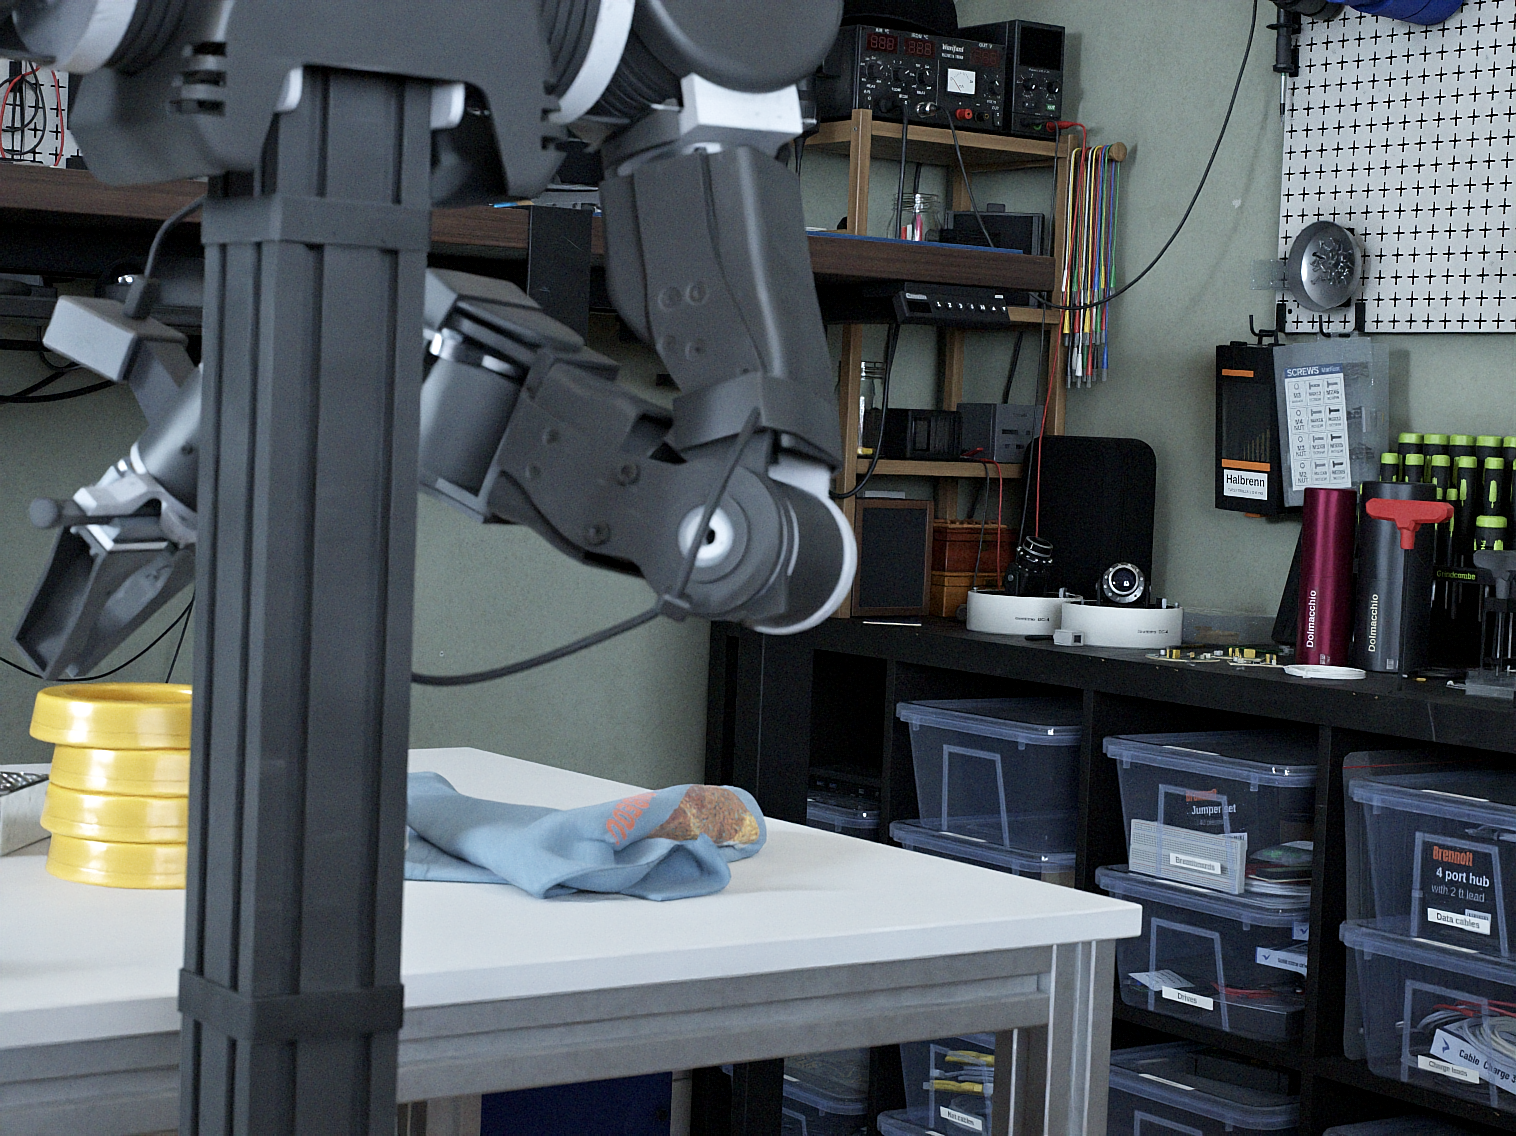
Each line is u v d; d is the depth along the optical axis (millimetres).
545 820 1609
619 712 3718
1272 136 3468
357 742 1032
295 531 1022
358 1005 1037
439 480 1118
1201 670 2987
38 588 1193
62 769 1578
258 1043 1017
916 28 3787
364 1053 1051
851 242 2944
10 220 2598
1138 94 3661
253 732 1014
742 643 3297
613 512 1065
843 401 3534
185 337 1215
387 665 1037
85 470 3270
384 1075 1048
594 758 3700
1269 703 2905
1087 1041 1635
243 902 1020
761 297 1067
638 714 3735
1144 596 3582
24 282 2536
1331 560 3076
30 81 3178
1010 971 1595
